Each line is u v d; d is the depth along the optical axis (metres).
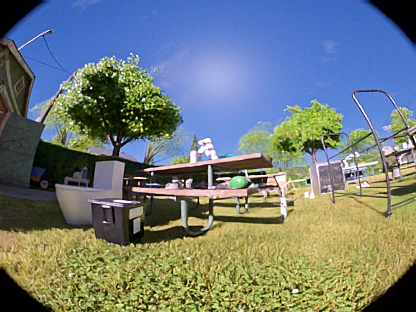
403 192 0.512
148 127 4.798
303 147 7.683
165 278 0.286
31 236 0.231
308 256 0.345
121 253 0.426
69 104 2.966
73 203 0.682
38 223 0.397
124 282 0.232
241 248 0.582
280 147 8.300
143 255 0.487
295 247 0.472
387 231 0.217
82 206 0.737
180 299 0.192
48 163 2.518
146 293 0.200
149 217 1.405
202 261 0.432
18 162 1.336
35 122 1.765
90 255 0.363
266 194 3.081
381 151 0.487
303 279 0.218
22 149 1.451
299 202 1.905
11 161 1.157
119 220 0.568
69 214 0.646
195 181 8.165
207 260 0.461
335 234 0.491
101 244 0.484
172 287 0.242
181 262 0.431
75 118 3.706
